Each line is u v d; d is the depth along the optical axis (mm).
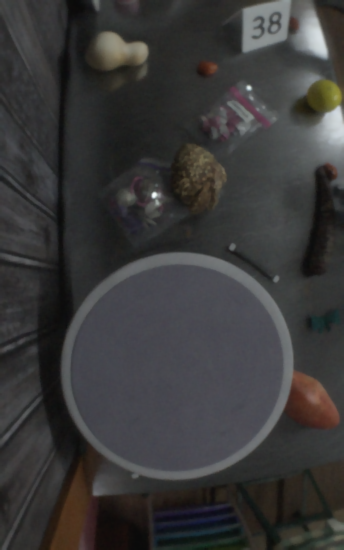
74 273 579
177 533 1107
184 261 437
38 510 337
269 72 627
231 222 610
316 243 606
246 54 623
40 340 455
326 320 612
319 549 232
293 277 620
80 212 582
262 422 443
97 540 1280
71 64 585
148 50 601
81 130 585
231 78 618
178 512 1253
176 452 429
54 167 561
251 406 441
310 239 626
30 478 337
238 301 442
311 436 619
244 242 612
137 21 600
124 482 578
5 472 278
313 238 627
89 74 588
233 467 601
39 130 466
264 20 566
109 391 422
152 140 598
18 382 354
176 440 430
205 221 605
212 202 556
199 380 435
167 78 604
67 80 587
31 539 294
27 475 330
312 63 640
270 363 445
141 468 425
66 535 387
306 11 645
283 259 619
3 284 333
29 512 310
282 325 450
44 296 491
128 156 593
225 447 436
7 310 341
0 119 316
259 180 618
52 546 324
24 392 369
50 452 427
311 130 633
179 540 1088
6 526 248
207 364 436
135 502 1448
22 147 392
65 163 583
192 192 522
